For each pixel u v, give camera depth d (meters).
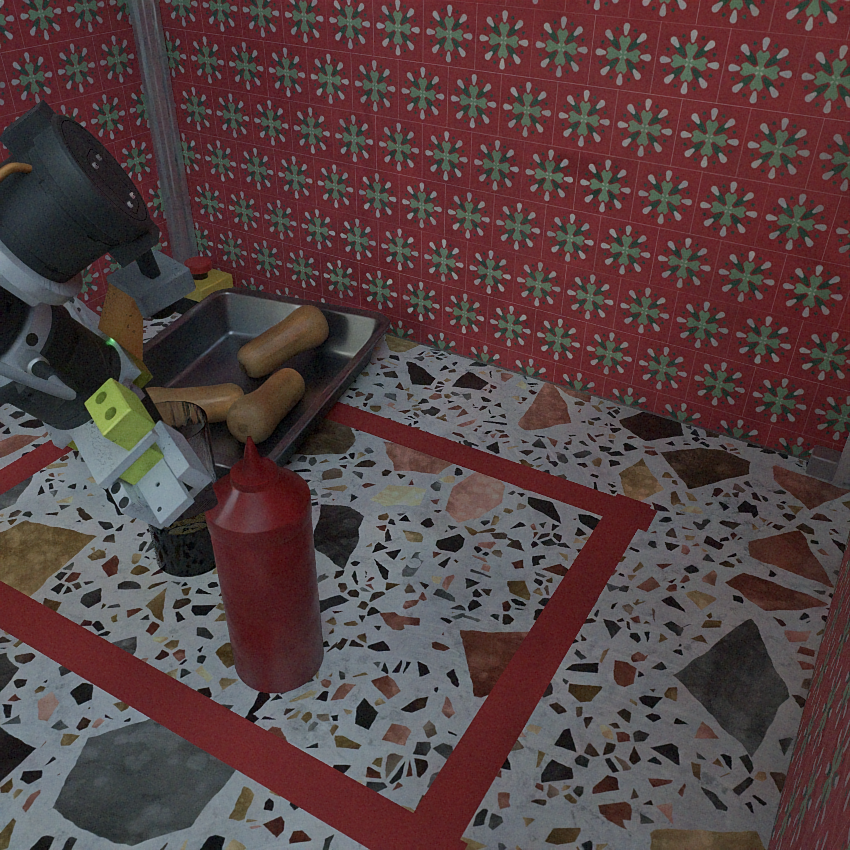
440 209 1.069
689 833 0.606
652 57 0.849
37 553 0.837
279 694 0.701
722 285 0.929
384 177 1.089
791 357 0.929
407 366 1.149
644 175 0.913
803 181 0.834
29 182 0.360
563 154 0.948
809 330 0.904
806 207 0.844
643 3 0.828
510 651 0.742
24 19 1.012
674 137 0.877
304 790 0.630
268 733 0.670
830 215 0.836
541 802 0.624
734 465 0.971
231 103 1.160
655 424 1.039
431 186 1.059
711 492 0.930
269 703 0.693
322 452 0.983
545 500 0.915
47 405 0.427
